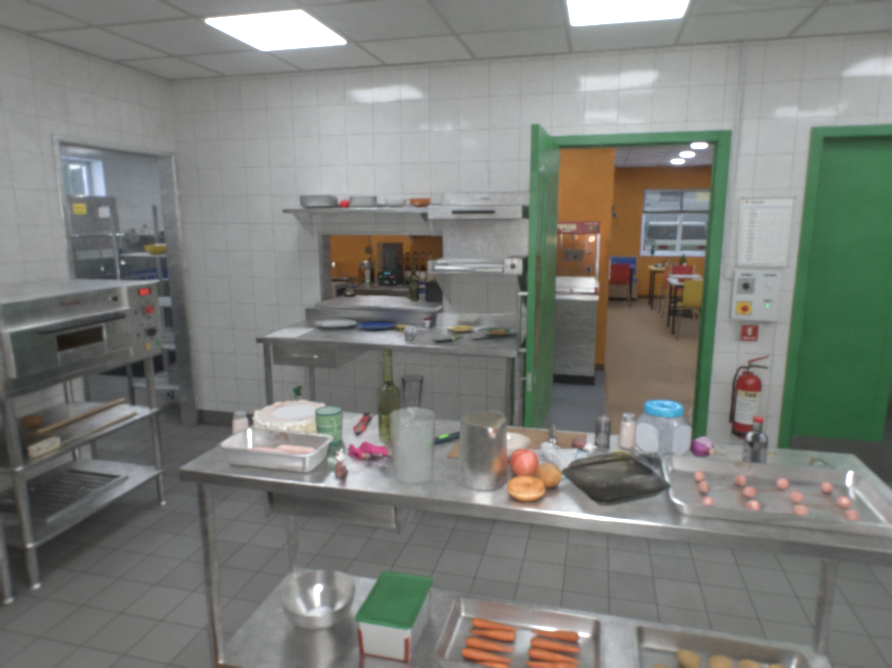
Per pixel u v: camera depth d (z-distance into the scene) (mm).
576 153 6039
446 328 3980
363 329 3951
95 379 6087
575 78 3620
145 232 7812
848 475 1628
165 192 4398
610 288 11743
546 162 3111
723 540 1399
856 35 3233
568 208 6158
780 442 3707
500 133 3788
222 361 4620
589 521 1472
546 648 1938
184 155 4370
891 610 2482
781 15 2944
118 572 2762
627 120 3592
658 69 3500
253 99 4156
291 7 2805
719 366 3724
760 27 3129
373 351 4288
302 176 4173
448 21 3022
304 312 4366
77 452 3493
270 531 3120
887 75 3232
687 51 3446
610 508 1509
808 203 3427
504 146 3797
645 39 3335
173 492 3568
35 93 3276
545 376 3559
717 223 3564
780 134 3408
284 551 2933
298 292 4348
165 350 5347
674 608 2498
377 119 3967
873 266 3489
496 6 2810
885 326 3531
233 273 4452
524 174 3799
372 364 4309
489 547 2964
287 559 2864
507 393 3400
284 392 4534
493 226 3819
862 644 2285
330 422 1911
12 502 2926
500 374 4085
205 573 1842
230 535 3082
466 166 3880
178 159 4388
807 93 3338
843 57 3266
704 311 3687
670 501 1545
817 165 3381
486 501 1548
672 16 2930
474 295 4027
